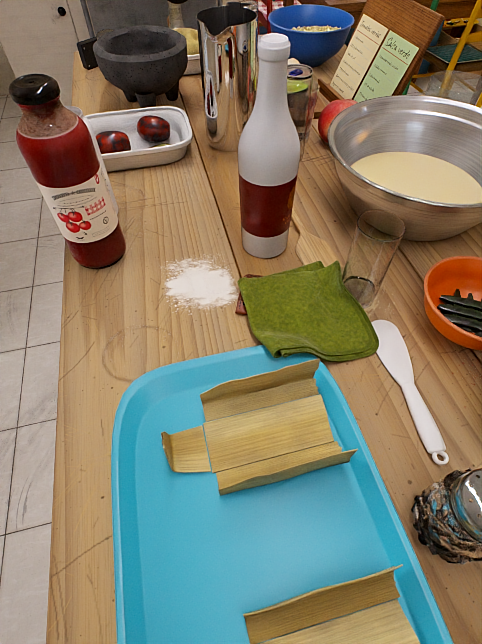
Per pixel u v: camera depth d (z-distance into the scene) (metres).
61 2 2.208
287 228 0.574
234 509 0.385
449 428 0.439
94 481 0.405
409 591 0.340
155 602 0.340
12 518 1.195
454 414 0.449
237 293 0.562
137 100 0.933
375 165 0.708
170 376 0.463
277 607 0.329
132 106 0.914
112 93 0.956
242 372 0.475
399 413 0.450
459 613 0.338
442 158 0.717
